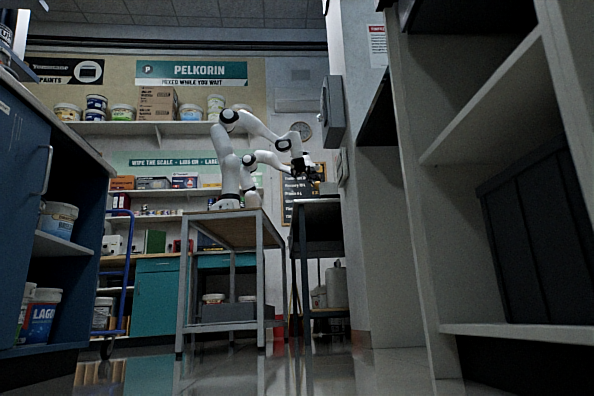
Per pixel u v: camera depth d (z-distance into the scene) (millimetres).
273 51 5868
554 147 599
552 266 618
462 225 968
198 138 5370
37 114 1352
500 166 1023
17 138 1237
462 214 977
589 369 536
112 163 5182
